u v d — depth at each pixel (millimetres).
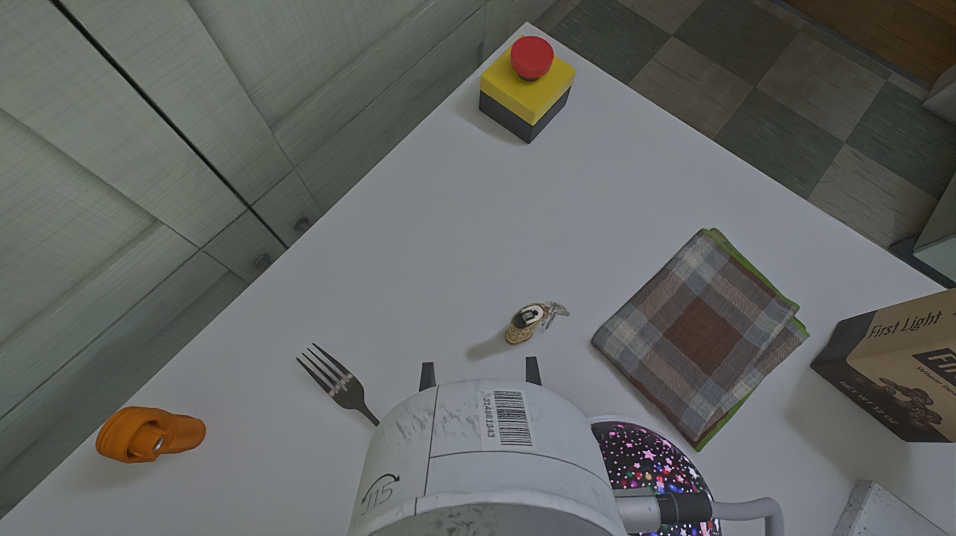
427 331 427
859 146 1436
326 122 492
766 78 1509
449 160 489
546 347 427
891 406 393
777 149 1419
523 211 473
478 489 115
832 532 388
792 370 431
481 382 151
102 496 371
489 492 100
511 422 134
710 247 458
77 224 355
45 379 415
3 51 252
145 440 309
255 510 373
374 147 612
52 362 409
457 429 133
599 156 499
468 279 446
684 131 515
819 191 1376
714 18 1586
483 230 464
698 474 295
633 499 134
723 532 383
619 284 451
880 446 412
